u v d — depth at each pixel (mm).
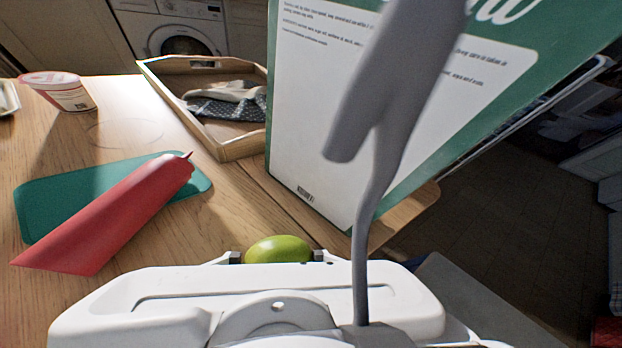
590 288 1054
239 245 233
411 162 140
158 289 116
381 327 73
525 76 83
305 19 134
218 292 117
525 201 1538
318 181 236
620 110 3098
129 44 1249
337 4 116
